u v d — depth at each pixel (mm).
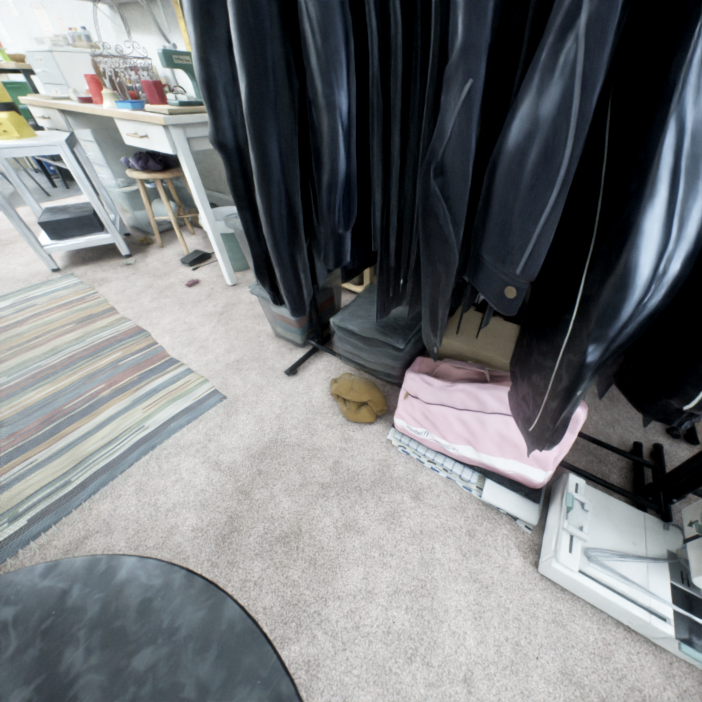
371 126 440
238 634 322
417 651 590
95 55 1281
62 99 1455
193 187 1249
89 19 1851
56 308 1363
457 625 623
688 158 224
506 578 689
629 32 547
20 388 1015
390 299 703
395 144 440
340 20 312
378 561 702
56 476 802
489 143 404
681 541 686
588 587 617
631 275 256
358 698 539
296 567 685
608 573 633
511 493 806
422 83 408
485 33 271
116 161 2038
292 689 294
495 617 635
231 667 302
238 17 327
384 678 560
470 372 822
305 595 648
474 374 812
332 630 607
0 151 1276
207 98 463
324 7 305
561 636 616
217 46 435
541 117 268
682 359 286
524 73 346
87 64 1757
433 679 562
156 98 1245
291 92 406
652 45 228
